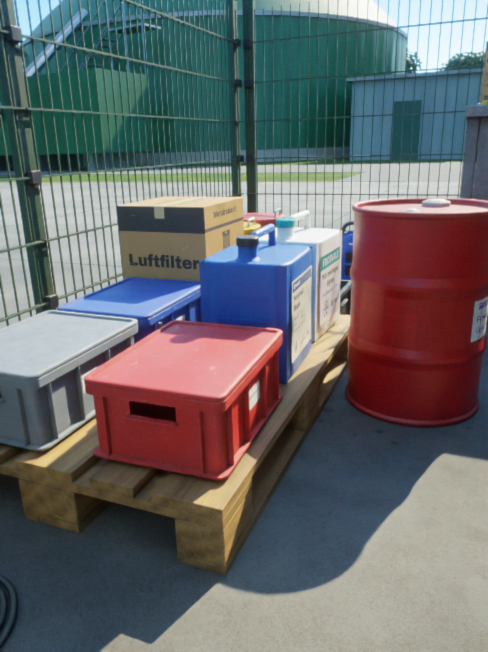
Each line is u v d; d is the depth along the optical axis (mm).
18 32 1592
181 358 1179
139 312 1517
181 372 1106
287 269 1367
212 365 1137
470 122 2095
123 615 932
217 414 1004
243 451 1116
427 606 932
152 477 1101
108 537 1120
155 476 1107
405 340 1451
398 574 1002
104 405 1080
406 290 1405
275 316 1408
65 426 1220
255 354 1189
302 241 1675
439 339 1432
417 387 1480
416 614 917
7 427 1182
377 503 1200
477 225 1354
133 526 1151
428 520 1141
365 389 1576
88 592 983
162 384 1053
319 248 1681
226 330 1348
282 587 981
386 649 855
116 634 896
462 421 1530
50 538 1122
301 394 1397
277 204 7098
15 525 1165
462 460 1350
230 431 1045
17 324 1432
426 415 1502
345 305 2364
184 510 1000
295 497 1228
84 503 1138
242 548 1078
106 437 1098
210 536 994
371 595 958
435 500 1204
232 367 1124
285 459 1337
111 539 1114
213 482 1044
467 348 1462
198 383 1053
